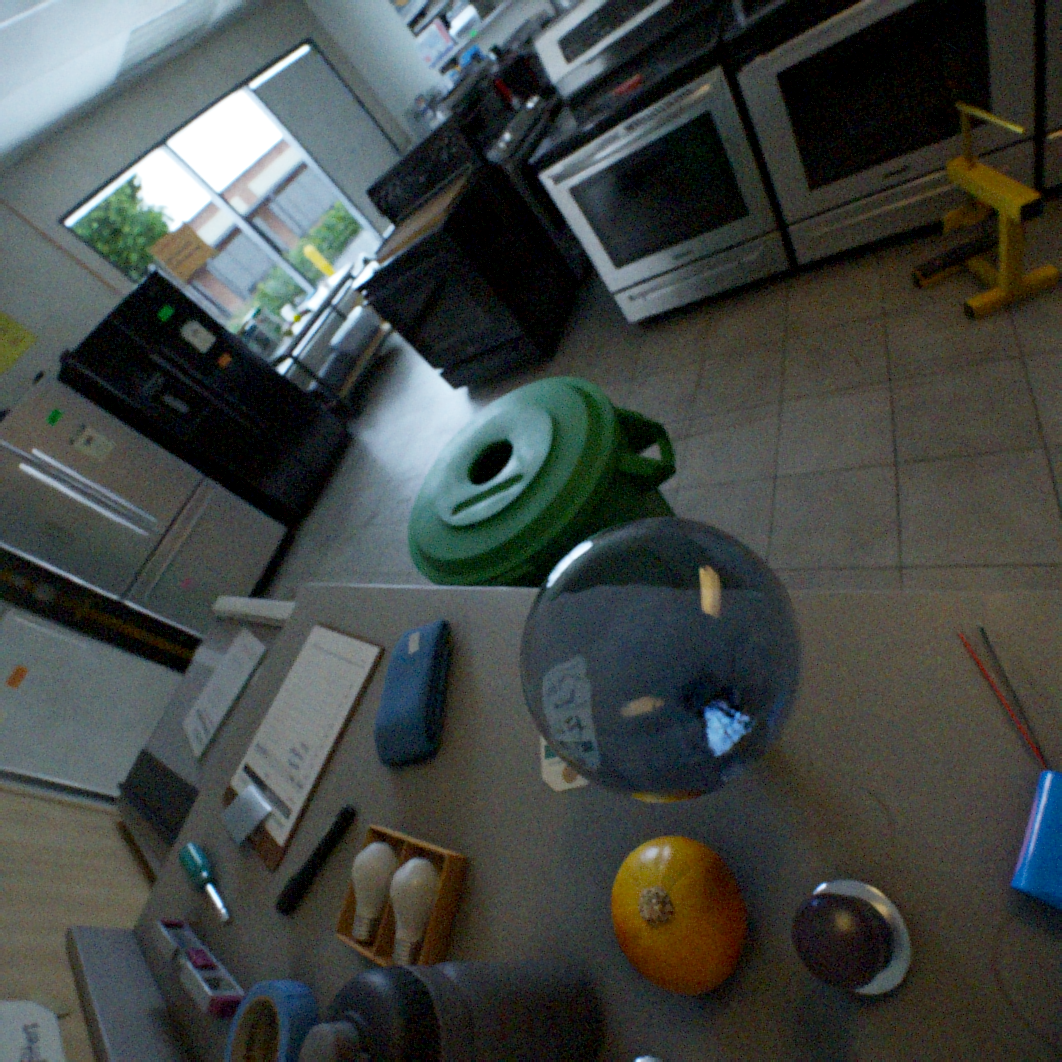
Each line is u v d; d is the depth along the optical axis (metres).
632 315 2.392
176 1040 0.525
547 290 2.799
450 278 3.109
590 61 1.988
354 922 0.456
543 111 2.889
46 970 0.575
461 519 1.084
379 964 0.417
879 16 1.241
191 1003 0.557
